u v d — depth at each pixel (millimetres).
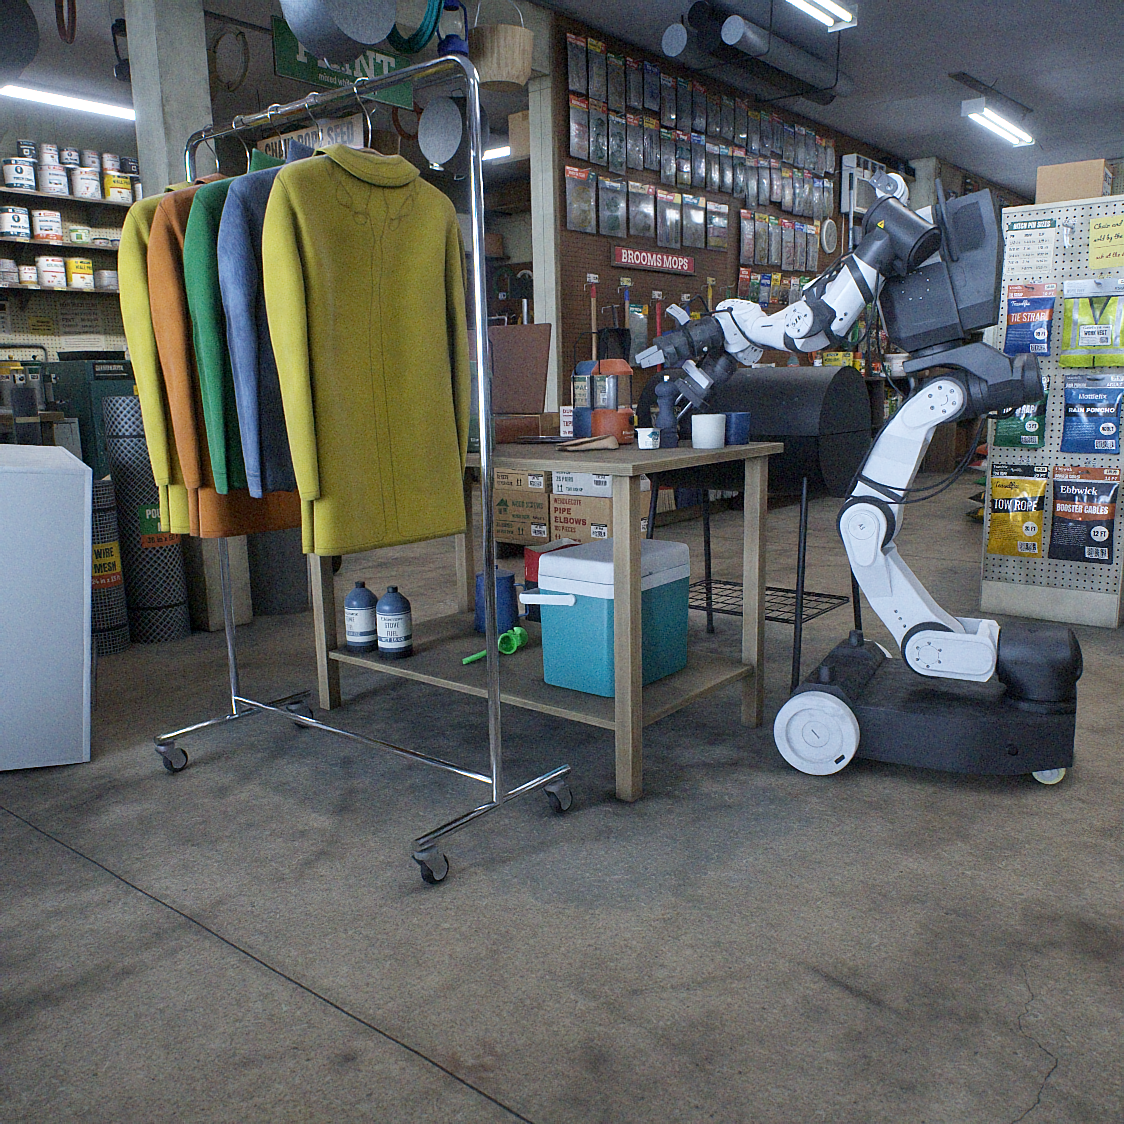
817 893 1860
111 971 1658
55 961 1690
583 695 2471
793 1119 1300
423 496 2147
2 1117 1332
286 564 4132
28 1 4824
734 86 6504
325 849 2074
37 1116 1333
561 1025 1497
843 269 2217
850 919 1770
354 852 2058
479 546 5741
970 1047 1431
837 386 2940
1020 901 1818
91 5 4891
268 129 6801
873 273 2175
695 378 2602
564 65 5175
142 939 1752
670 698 2435
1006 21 5381
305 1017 1528
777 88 5705
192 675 3326
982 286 2214
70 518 2473
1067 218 3592
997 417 2351
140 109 3614
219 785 2414
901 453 2392
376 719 2860
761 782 2367
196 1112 1334
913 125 7646
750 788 2335
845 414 3005
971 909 1795
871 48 5789
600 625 2421
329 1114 1326
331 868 1993
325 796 2338
